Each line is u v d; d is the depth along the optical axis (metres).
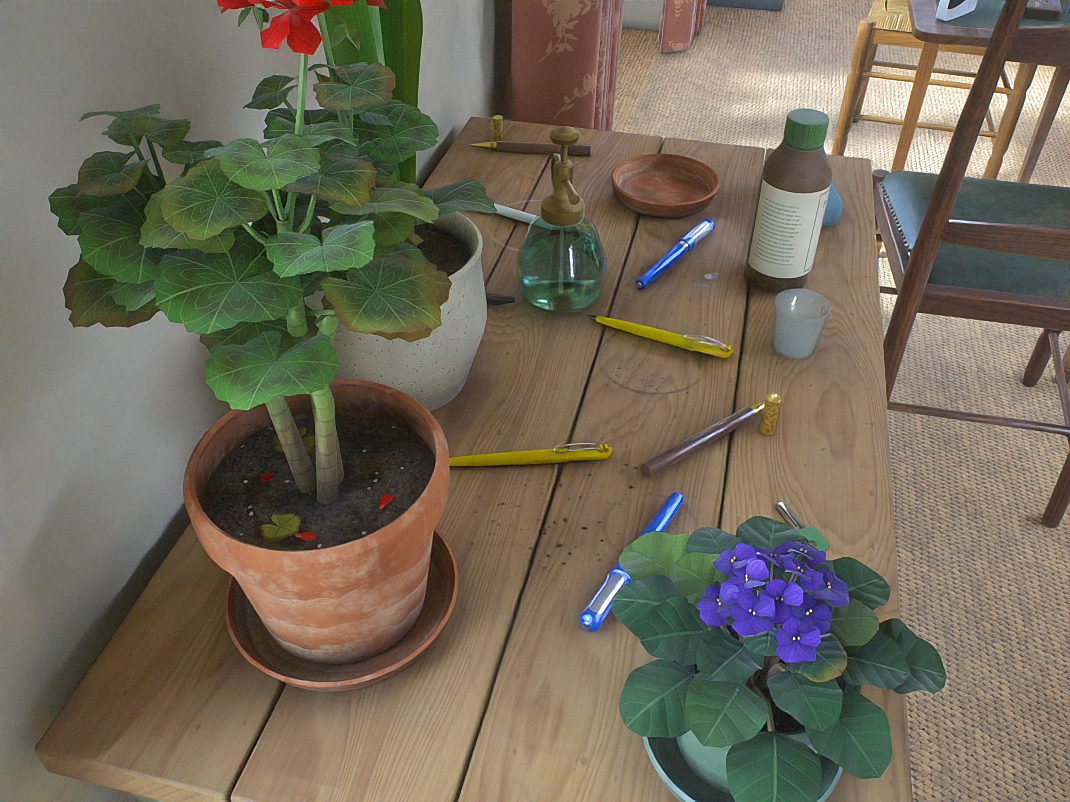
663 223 1.013
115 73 0.563
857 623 0.473
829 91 3.224
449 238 0.773
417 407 0.576
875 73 2.530
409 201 0.422
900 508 1.759
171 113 0.624
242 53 0.697
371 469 0.567
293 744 0.554
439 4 1.098
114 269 0.399
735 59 3.440
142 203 0.422
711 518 0.691
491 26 1.321
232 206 0.366
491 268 0.945
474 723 0.565
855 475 0.725
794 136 0.824
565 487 0.714
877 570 0.655
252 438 0.588
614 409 0.782
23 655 0.563
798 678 0.457
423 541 0.529
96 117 0.553
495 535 0.677
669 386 0.805
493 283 0.923
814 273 0.940
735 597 0.455
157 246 0.388
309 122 0.470
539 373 0.817
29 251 0.517
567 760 0.548
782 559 0.472
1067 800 1.335
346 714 0.569
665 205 1.002
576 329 0.866
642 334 0.854
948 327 2.193
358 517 0.540
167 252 0.405
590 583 0.645
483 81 1.325
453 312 0.703
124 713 0.569
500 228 1.003
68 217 0.420
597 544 0.672
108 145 0.567
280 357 0.413
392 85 0.423
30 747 0.583
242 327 0.438
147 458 0.659
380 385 0.591
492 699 0.578
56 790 0.616
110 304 0.424
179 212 0.363
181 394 0.688
